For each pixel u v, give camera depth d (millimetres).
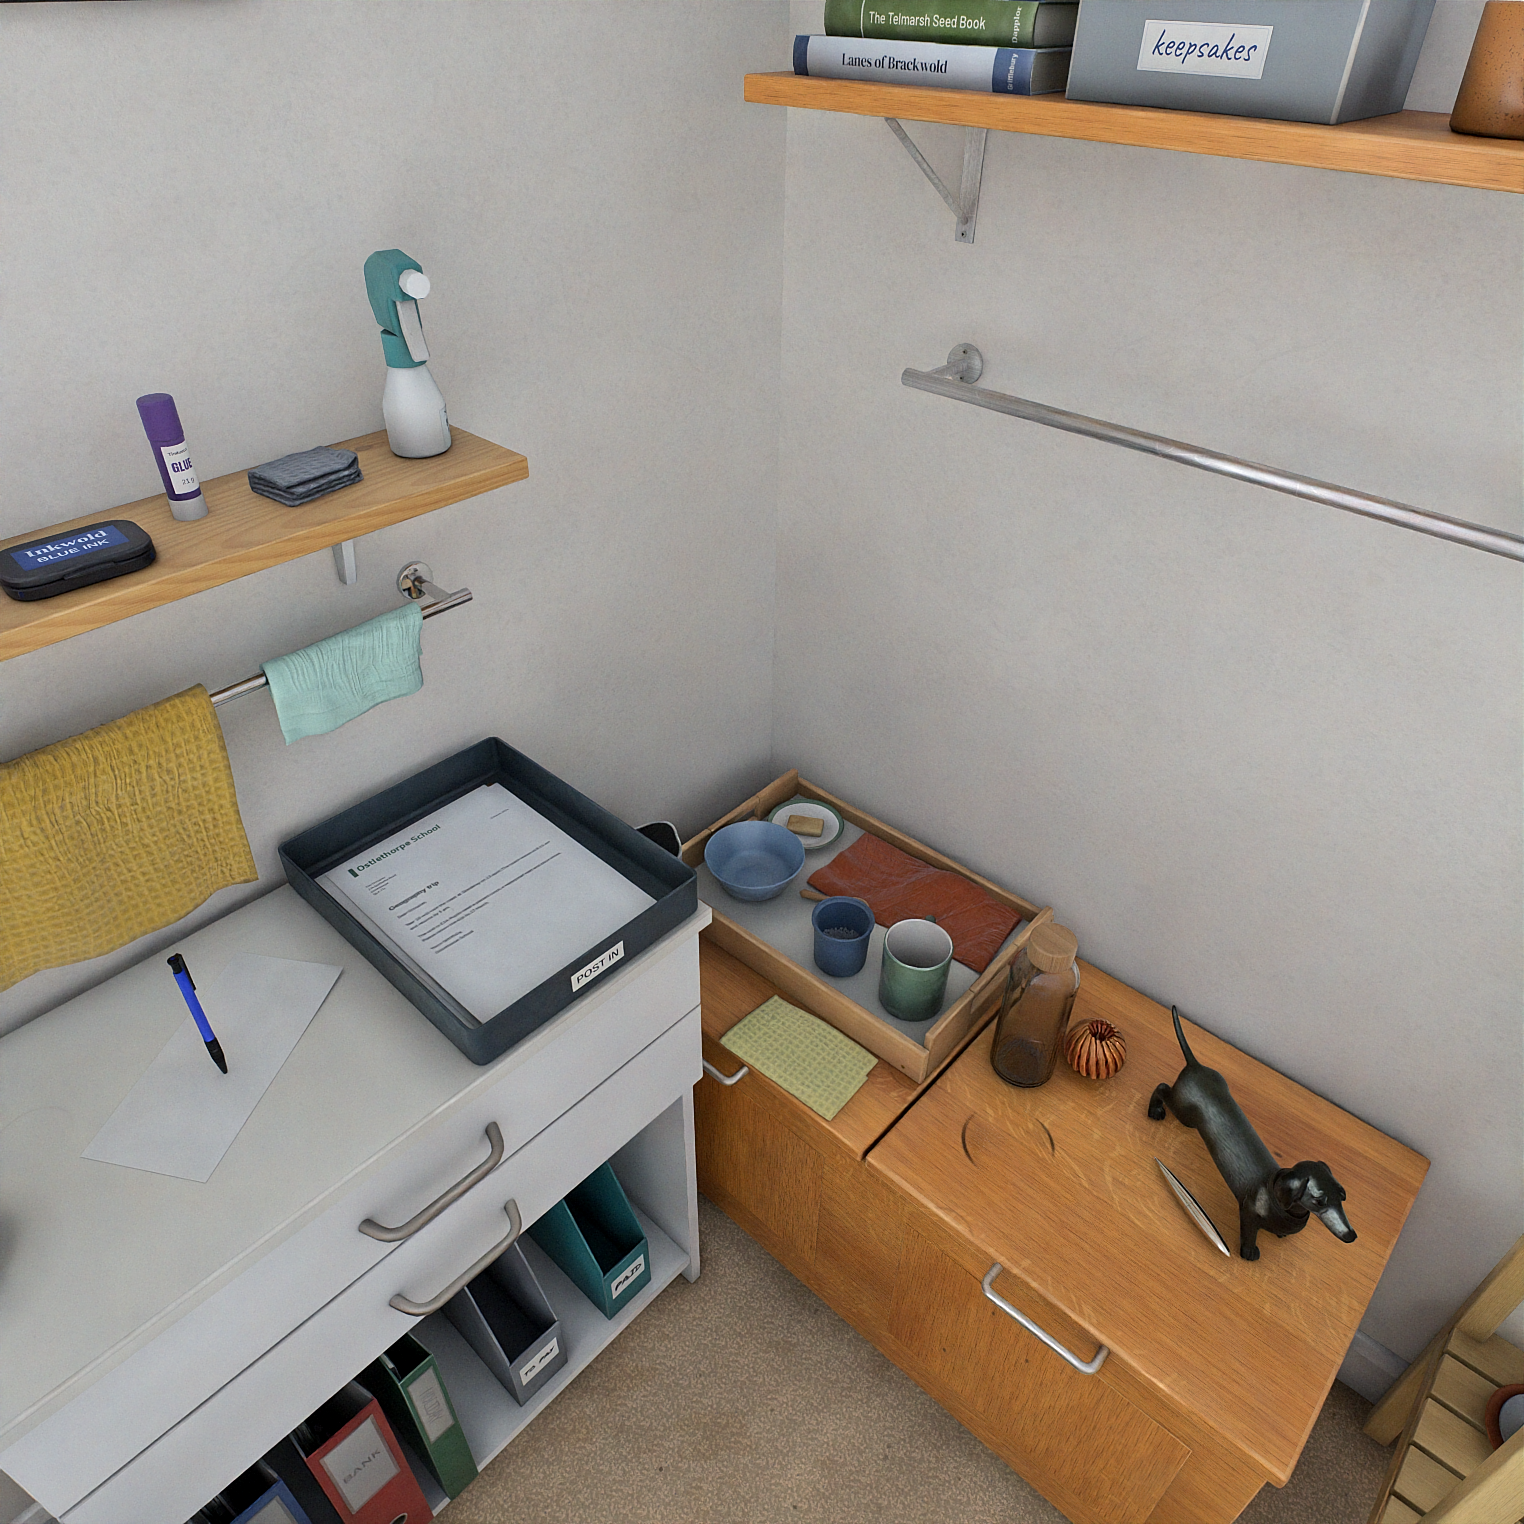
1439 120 731
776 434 1379
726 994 1334
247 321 839
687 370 1215
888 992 1255
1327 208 858
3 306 717
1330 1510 1287
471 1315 1253
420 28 842
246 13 750
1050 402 1102
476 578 1116
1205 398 992
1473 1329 1168
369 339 920
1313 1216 1103
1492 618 907
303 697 927
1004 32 807
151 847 875
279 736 1018
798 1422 1363
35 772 787
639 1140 1398
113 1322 719
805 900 1428
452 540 1073
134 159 737
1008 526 1203
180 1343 766
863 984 1311
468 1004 931
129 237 755
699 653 1451
